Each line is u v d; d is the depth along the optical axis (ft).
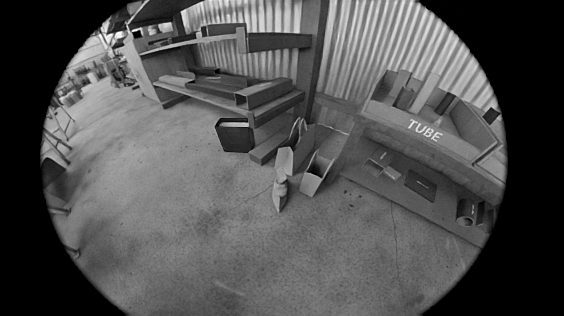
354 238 2.009
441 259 1.503
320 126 4.027
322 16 1.677
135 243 1.823
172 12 2.585
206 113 4.605
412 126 1.145
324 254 1.873
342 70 2.671
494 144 0.649
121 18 3.208
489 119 1.006
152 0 1.401
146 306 1.153
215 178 2.836
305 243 2.006
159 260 1.699
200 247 1.924
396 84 1.648
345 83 2.888
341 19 1.884
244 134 2.833
